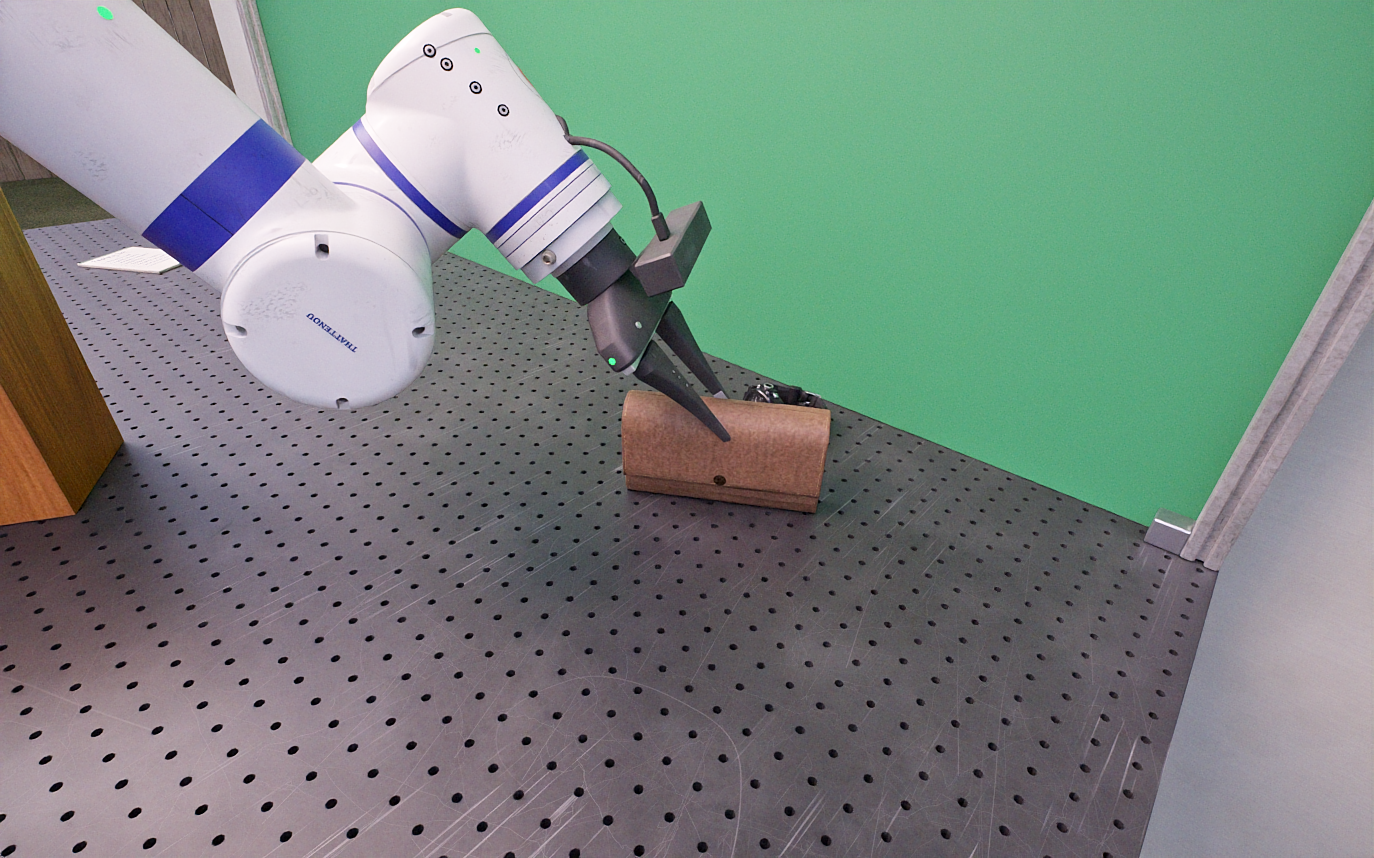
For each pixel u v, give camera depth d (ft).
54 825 1.229
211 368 2.765
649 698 1.514
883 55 2.105
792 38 2.273
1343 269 1.543
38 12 0.910
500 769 1.357
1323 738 2.233
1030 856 1.258
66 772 1.313
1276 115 1.588
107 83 0.964
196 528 1.931
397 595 1.745
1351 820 2.273
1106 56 1.751
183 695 1.469
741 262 2.772
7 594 1.691
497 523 2.008
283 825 1.247
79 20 0.939
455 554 1.886
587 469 2.267
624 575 1.844
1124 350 1.984
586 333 3.237
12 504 1.882
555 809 1.294
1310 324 1.617
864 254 2.404
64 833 1.218
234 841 1.219
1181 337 1.880
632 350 1.671
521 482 2.188
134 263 3.745
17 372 1.798
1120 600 1.846
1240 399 1.846
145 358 2.815
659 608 1.747
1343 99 1.509
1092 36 1.753
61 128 0.965
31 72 0.923
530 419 2.530
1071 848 1.274
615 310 1.682
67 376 2.020
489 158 1.512
